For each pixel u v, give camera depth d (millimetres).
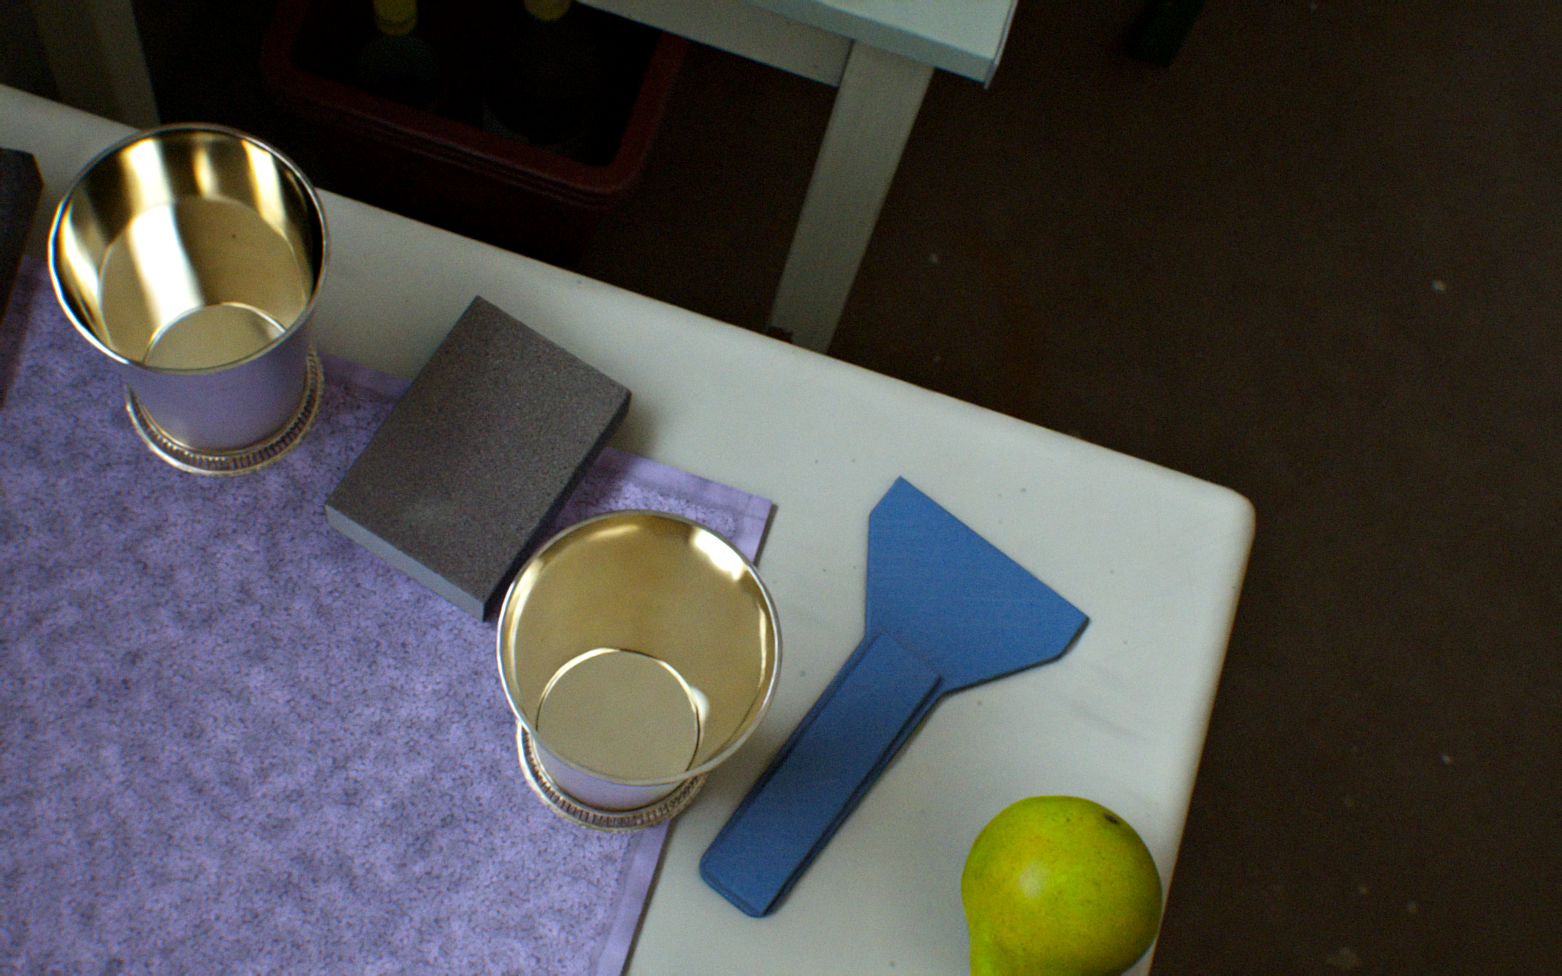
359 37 1807
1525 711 1840
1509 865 1798
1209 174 1962
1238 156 1971
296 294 861
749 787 876
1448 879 1789
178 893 835
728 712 814
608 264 1871
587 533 772
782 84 1942
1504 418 1921
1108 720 901
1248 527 937
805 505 915
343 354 912
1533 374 1937
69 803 841
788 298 1472
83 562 869
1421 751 1819
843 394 932
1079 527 925
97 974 823
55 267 773
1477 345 1940
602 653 871
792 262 1425
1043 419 1872
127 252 836
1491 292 1958
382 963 835
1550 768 1828
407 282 925
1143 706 905
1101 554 923
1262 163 1972
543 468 875
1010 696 900
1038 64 1977
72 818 839
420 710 866
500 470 872
